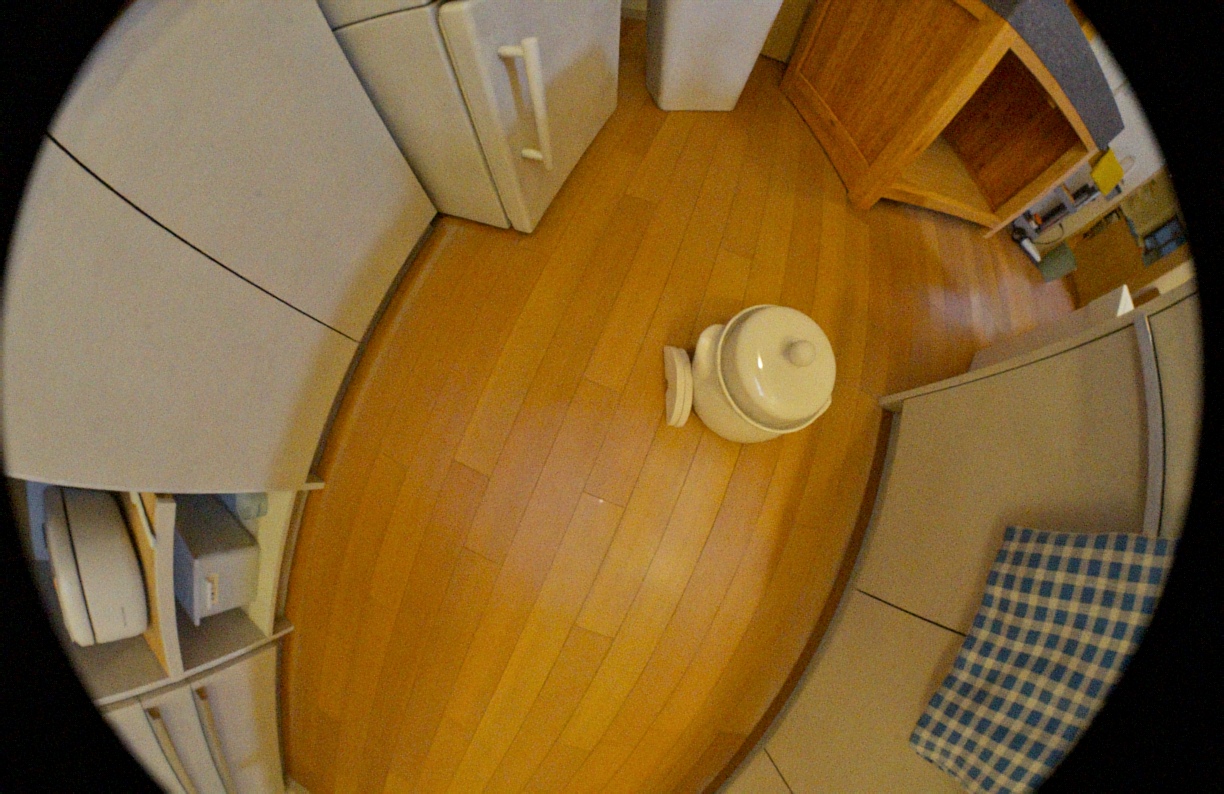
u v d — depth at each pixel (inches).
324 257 17.64
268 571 18.77
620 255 29.81
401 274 29.23
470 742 19.06
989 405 13.32
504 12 11.05
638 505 24.95
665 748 19.14
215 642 11.27
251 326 13.72
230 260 10.89
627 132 33.92
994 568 7.52
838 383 27.03
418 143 19.96
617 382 27.15
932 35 11.02
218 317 11.21
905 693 9.32
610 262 29.64
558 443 26.07
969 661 5.91
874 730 9.16
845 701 13.04
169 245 6.87
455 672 21.21
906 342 28.01
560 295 28.91
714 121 34.80
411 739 18.56
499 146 18.58
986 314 29.18
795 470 25.35
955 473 14.78
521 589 23.35
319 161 13.76
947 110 14.61
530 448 25.97
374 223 20.75
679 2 19.90
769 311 18.88
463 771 17.75
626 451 25.91
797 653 21.30
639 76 37.27
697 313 28.50
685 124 34.47
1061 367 7.64
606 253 29.86
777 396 17.55
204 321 10.33
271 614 17.88
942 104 14.44
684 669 21.49
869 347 27.85
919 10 10.29
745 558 23.78
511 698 20.72
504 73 14.31
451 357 27.69
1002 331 28.64
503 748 19.03
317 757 15.44
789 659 21.20
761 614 22.51
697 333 28.09
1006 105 17.06
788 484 25.10
